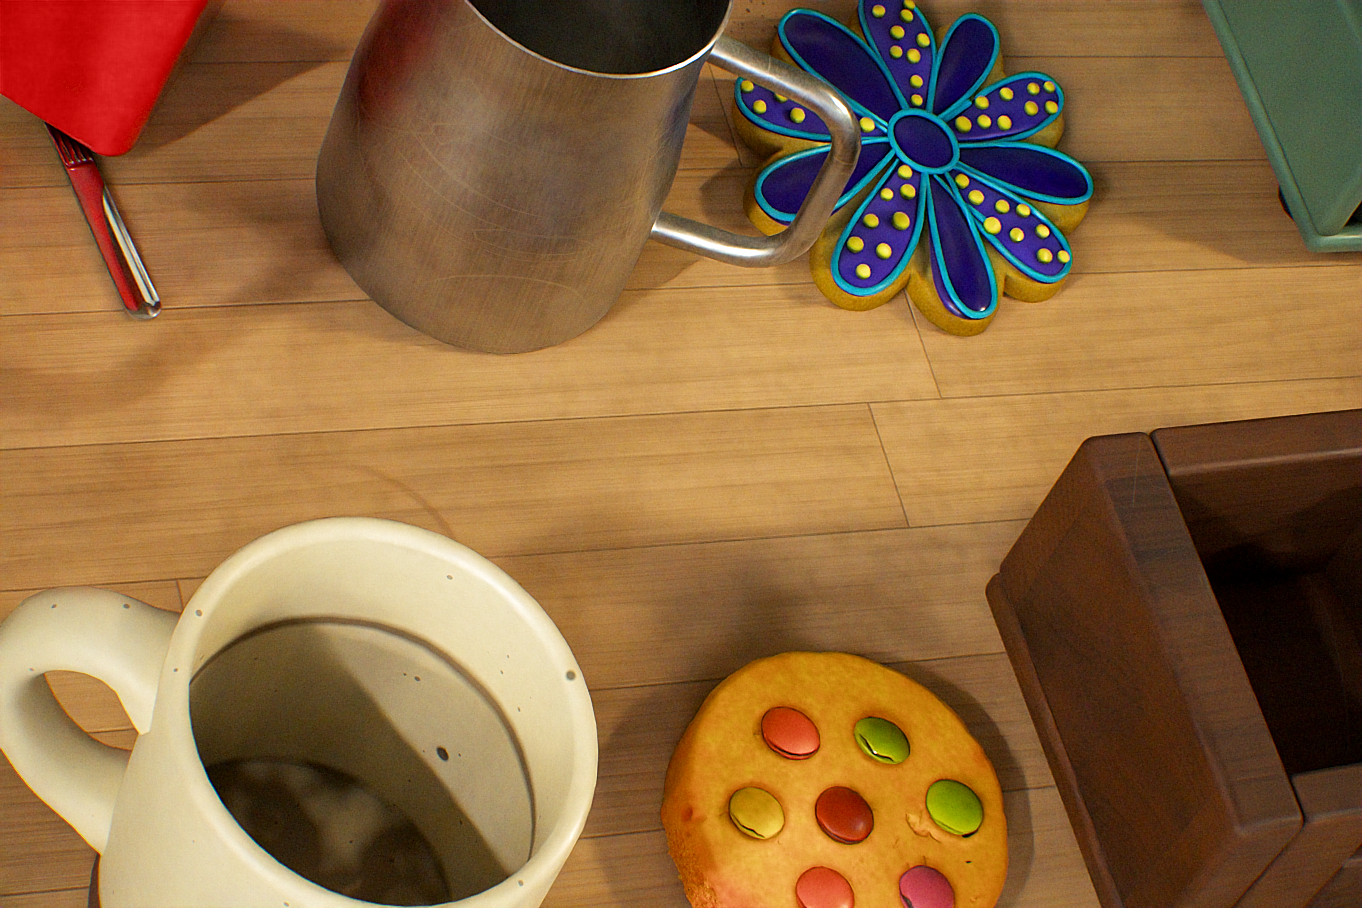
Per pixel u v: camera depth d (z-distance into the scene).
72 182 0.806
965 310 0.868
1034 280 0.885
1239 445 0.794
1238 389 0.898
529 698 0.679
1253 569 0.839
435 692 0.703
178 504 0.771
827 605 0.816
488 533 0.795
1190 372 0.896
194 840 0.630
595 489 0.812
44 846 0.714
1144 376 0.889
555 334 0.823
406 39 0.777
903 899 0.756
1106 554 0.775
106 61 0.786
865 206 0.877
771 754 0.766
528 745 0.684
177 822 0.634
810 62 0.899
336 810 0.733
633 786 0.770
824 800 0.762
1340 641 0.846
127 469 0.772
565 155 0.772
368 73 0.793
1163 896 0.763
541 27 0.850
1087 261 0.905
